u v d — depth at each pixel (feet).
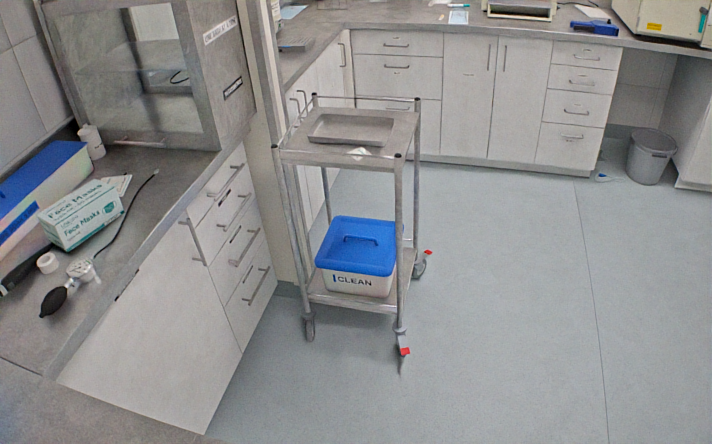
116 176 4.239
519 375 5.588
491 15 7.572
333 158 4.564
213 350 4.970
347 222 6.259
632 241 7.296
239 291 5.480
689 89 7.827
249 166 5.455
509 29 7.140
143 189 4.073
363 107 8.825
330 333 6.322
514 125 8.273
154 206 3.853
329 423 5.272
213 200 4.702
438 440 5.015
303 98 6.627
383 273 5.476
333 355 6.036
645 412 4.958
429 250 7.006
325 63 7.365
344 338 6.243
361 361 5.938
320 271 6.318
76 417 2.308
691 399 4.979
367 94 8.630
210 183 4.609
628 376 5.379
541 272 6.932
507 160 8.764
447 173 9.154
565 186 8.603
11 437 2.180
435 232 7.815
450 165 9.371
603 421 4.957
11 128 3.956
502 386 5.490
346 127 5.043
